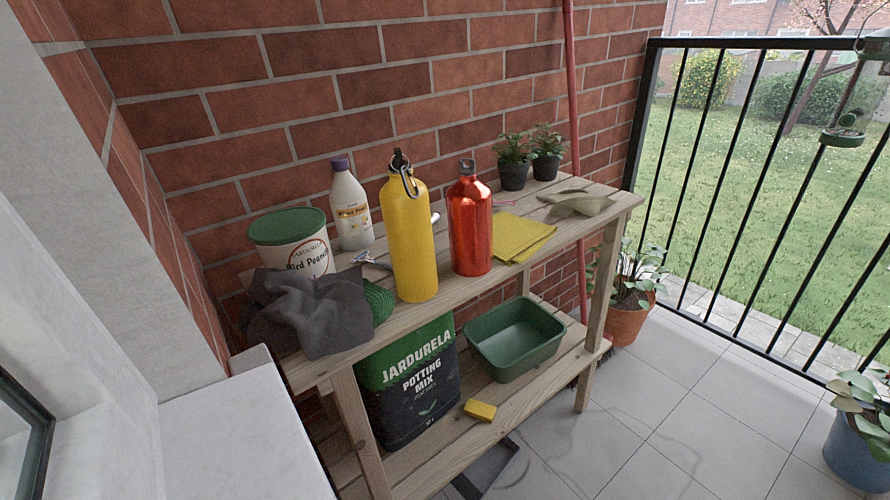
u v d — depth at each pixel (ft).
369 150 2.705
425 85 2.772
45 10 1.098
